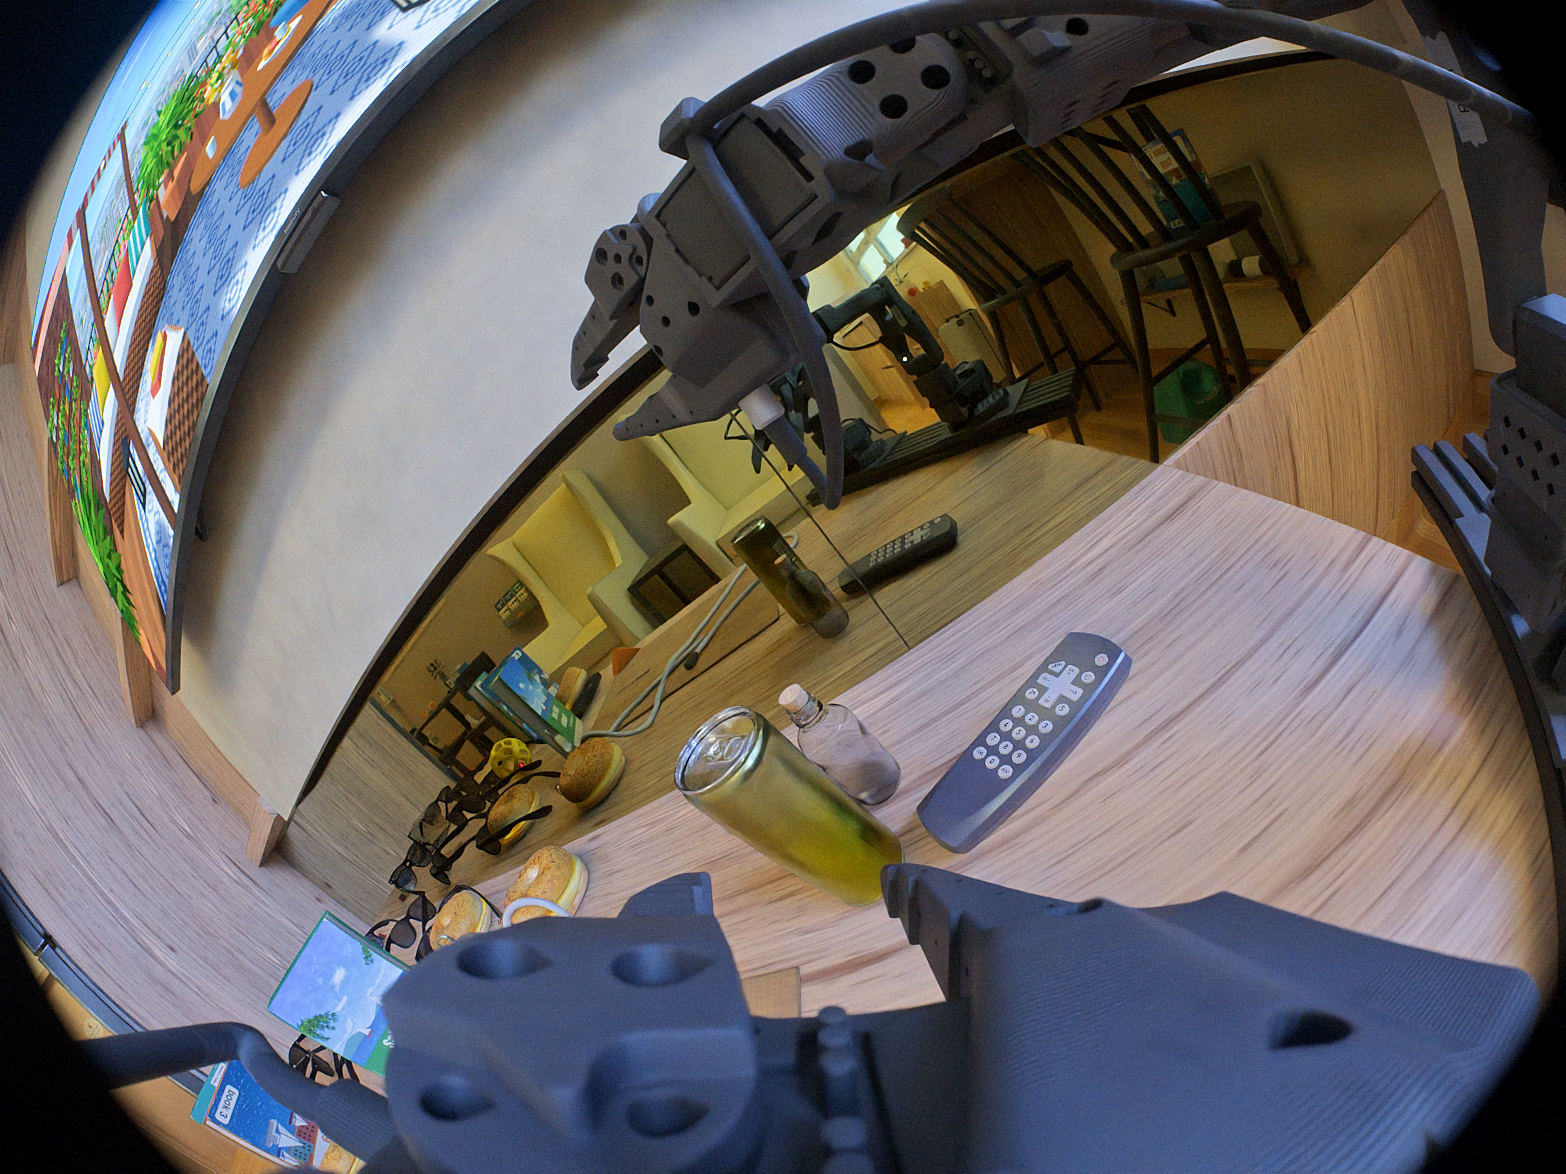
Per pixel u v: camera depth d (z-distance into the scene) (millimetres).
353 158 119
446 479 255
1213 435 320
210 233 98
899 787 278
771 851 190
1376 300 249
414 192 175
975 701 296
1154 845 148
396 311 207
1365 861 71
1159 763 176
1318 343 280
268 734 335
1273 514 214
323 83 82
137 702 313
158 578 182
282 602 274
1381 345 273
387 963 237
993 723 246
